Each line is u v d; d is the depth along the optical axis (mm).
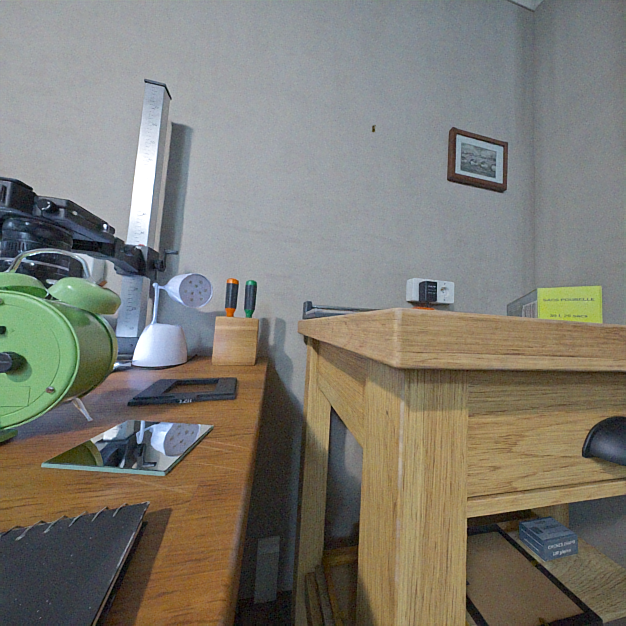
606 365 152
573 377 201
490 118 845
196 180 613
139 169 504
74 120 560
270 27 681
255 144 653
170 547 87
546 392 194
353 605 433
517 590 474
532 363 139
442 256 768
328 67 715
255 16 673
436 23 815
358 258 702
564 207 777
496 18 879
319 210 683
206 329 599
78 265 504
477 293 790
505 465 181
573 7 793
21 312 153
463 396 168
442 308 757
